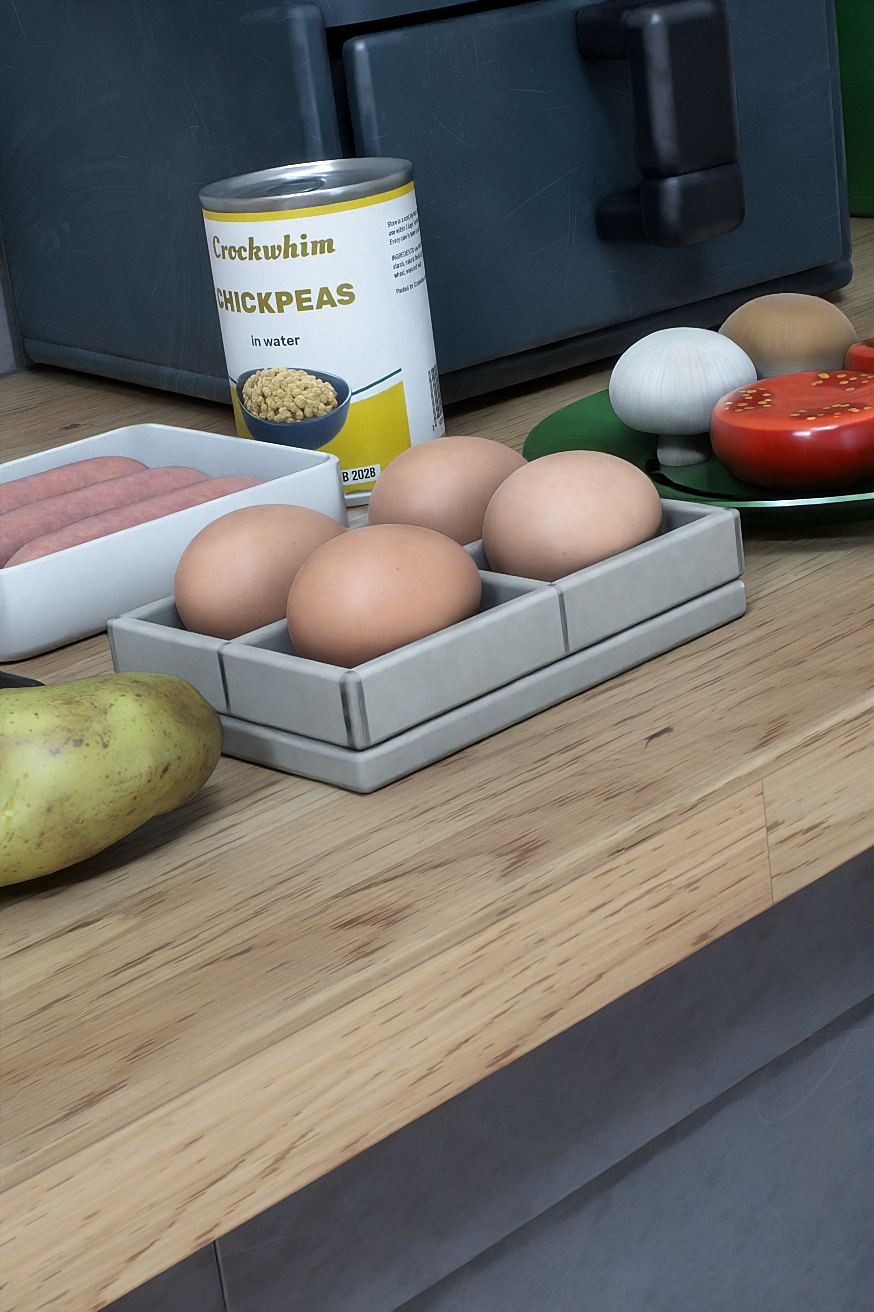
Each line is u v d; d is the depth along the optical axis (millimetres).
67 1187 473
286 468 837
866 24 1217
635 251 985
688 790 589
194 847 595
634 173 977
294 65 896
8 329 1158
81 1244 477
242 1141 502
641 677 667
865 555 742
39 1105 482
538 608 642
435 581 625
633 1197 671
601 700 654
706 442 830
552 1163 633
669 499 711
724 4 924
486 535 675
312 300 843
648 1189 675
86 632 757
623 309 987
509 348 958
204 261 989
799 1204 726
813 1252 735
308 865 576
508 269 950
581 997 569
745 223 1016
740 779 597
